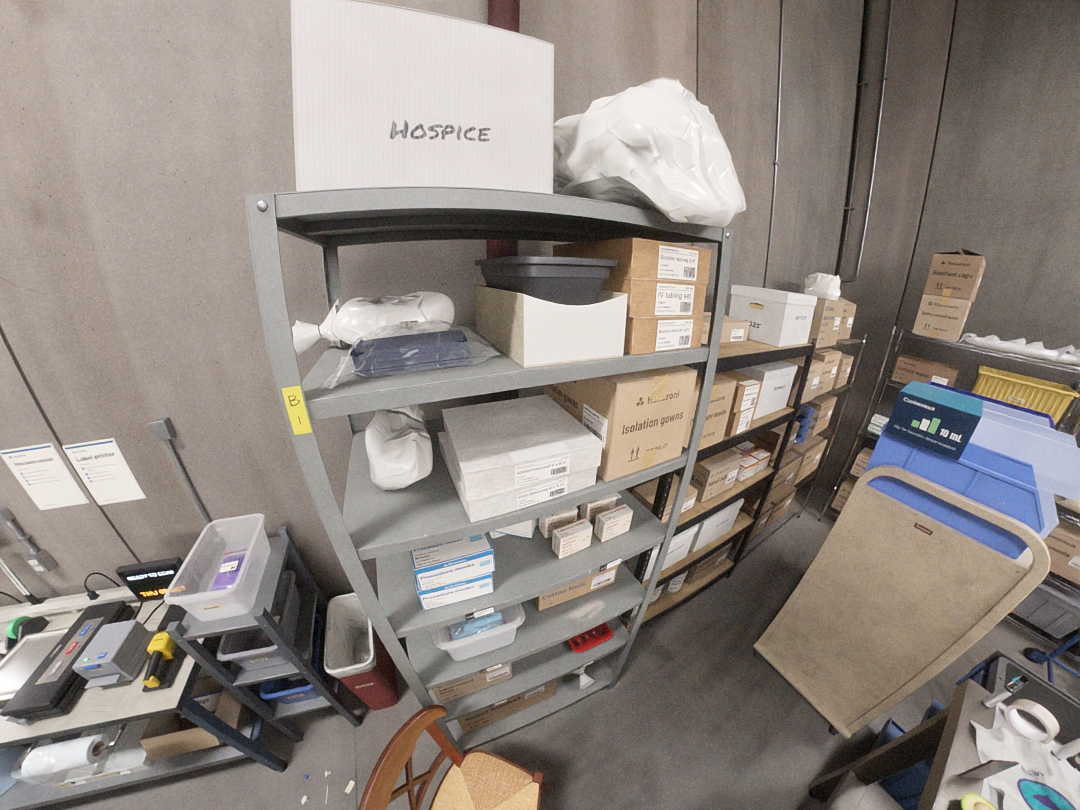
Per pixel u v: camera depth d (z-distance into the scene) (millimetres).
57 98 464
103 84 506
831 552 1110
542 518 962
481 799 759
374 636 1258
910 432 828
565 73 1071
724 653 1557
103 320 704
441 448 836
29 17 367
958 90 1337
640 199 535
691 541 1627
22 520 695
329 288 799
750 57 1369
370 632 1219
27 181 491
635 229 816
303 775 940
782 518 2619
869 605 942
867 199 2128
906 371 1809
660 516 1264
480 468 602
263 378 1027
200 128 670
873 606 927
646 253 595
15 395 614
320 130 340
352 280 1065
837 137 1961
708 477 1468
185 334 850
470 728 1143
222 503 1075
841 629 1039
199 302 844
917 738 566
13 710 412
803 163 1860
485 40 375
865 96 1871
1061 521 1087
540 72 427
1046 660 955
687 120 454
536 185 501
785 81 1536
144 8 482
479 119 424
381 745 1119
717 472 1488
